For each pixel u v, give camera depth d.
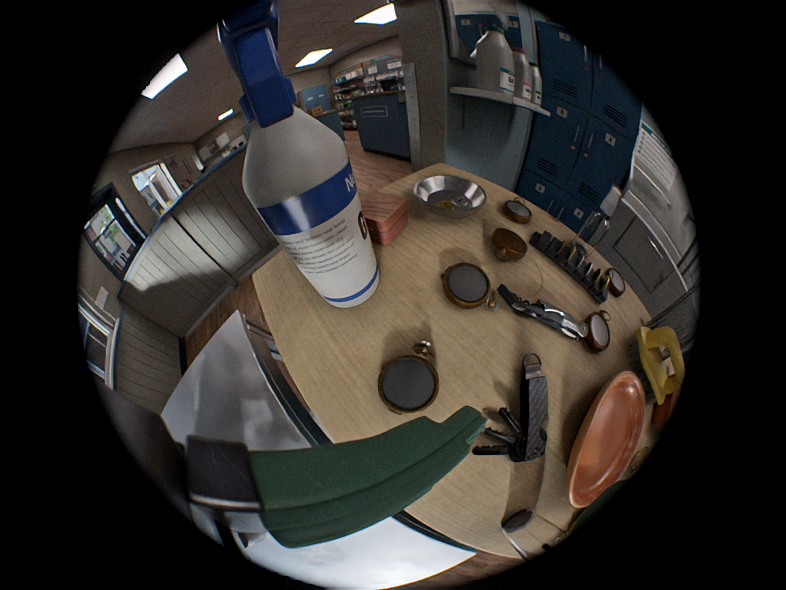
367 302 0.184
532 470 0.070
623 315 0.115
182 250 0.871
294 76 2.738
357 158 2.720
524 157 0.789
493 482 0.075
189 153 2.830
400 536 0.060
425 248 0.213
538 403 0.096
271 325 0.182
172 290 0.906
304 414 0.184
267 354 0.233
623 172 0.270
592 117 0.239
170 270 0.832
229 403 0.154
